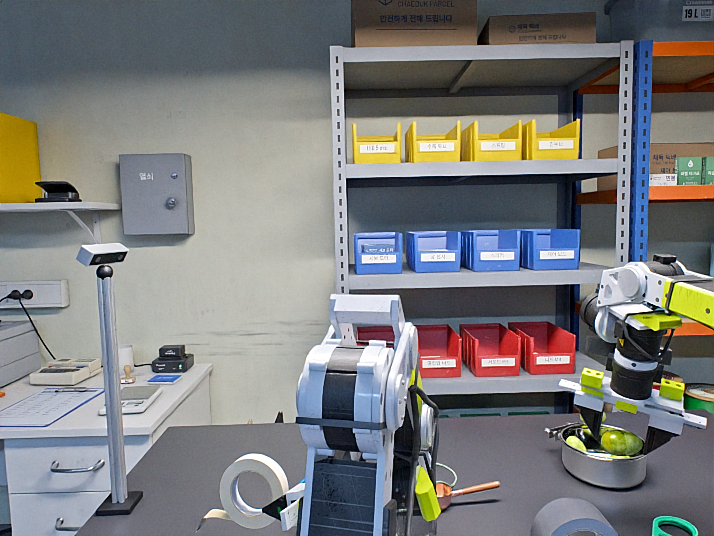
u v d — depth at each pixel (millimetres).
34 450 1395
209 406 1965
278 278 1968
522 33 1552
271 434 1205
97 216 1932
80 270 1954
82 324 1972
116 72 1891
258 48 1891
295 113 1914
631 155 1529
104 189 1928
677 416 723
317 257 1963
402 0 1515
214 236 1950
